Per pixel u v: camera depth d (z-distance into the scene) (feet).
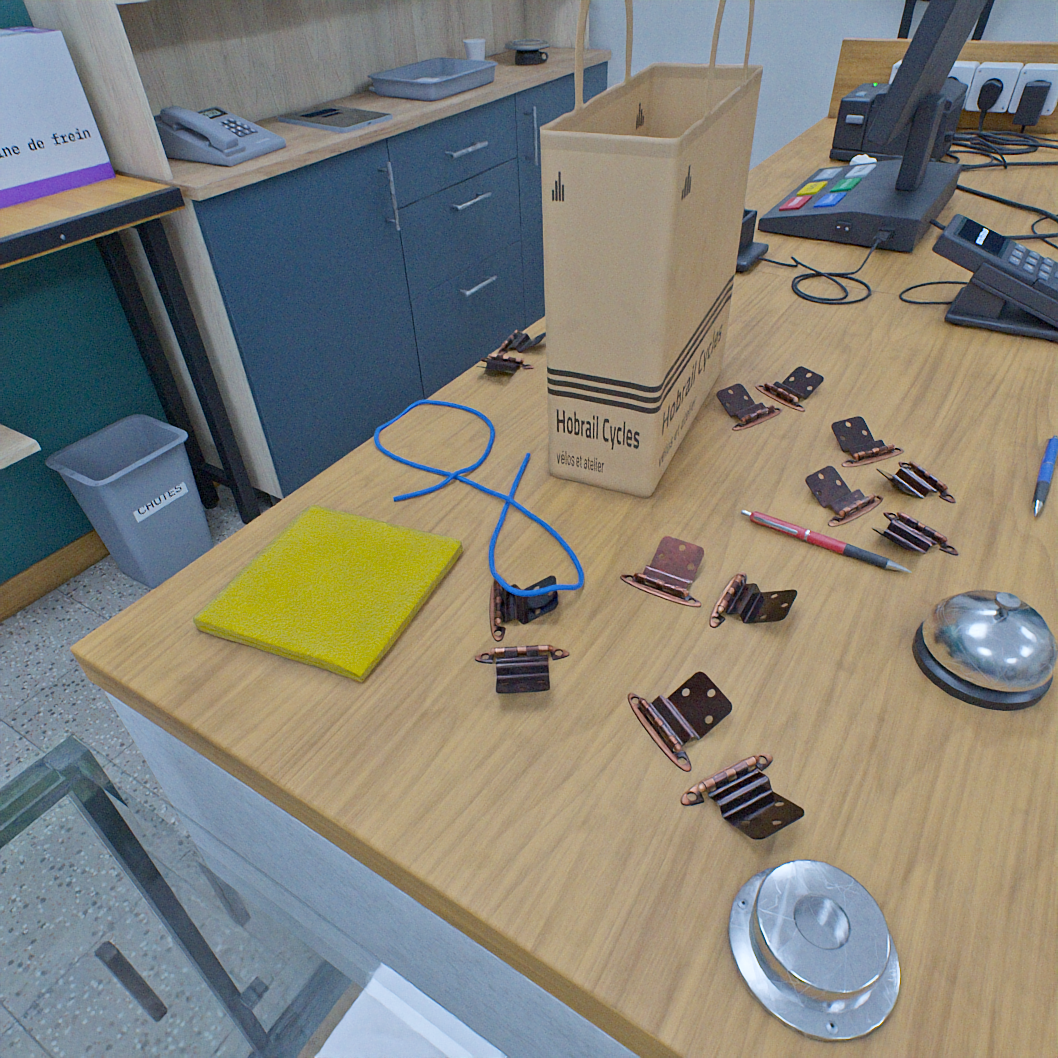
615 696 1.760
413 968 1.840
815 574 2.047
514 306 9.116
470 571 2.104
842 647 1.850
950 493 2.295
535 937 1.363
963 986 1.287
